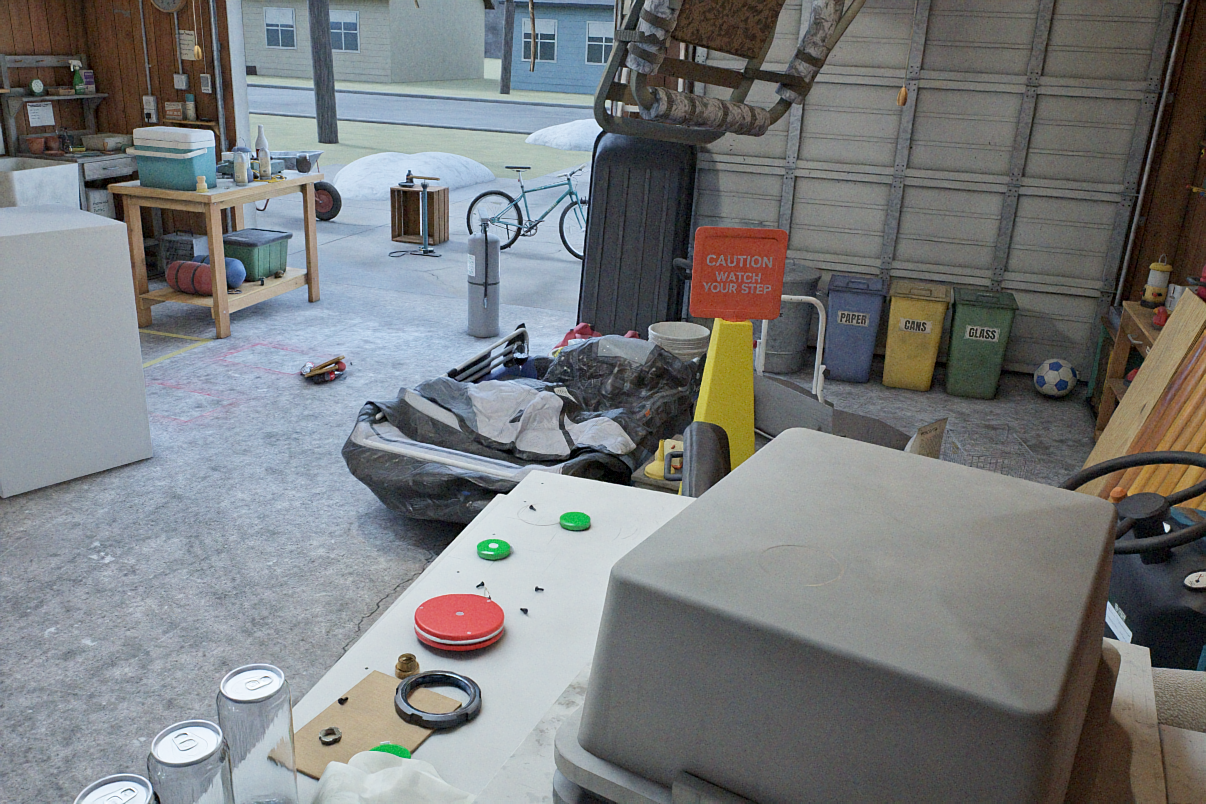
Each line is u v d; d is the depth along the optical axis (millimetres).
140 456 4295
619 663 882
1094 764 933
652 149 5671
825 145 5935
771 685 808
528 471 3386
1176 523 2080
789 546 928
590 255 5673
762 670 810
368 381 5390
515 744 1110
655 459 3532
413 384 5376
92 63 7282
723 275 2805
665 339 4883
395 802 951
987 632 805
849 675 772
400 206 9027
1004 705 718
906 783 764
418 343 6082
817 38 2863
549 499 1700
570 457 3657
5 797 2425
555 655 1273
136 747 2612
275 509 3924
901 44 5643
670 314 5674
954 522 991
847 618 815
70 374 3980
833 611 825
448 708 1157
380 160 11845
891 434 4678
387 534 3771
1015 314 5914
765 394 4794
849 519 987
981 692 729
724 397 2861
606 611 884
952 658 768
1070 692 785
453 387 4118
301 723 1127
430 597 1390
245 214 7332
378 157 11939
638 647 868
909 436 4753
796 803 816
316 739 1097
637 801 876
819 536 950
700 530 951
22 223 3895
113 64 7232
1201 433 2978
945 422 4333
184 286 6080
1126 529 1932
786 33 5803
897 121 5776
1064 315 5839
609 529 1606
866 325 5605
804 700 795
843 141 5898
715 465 1943
